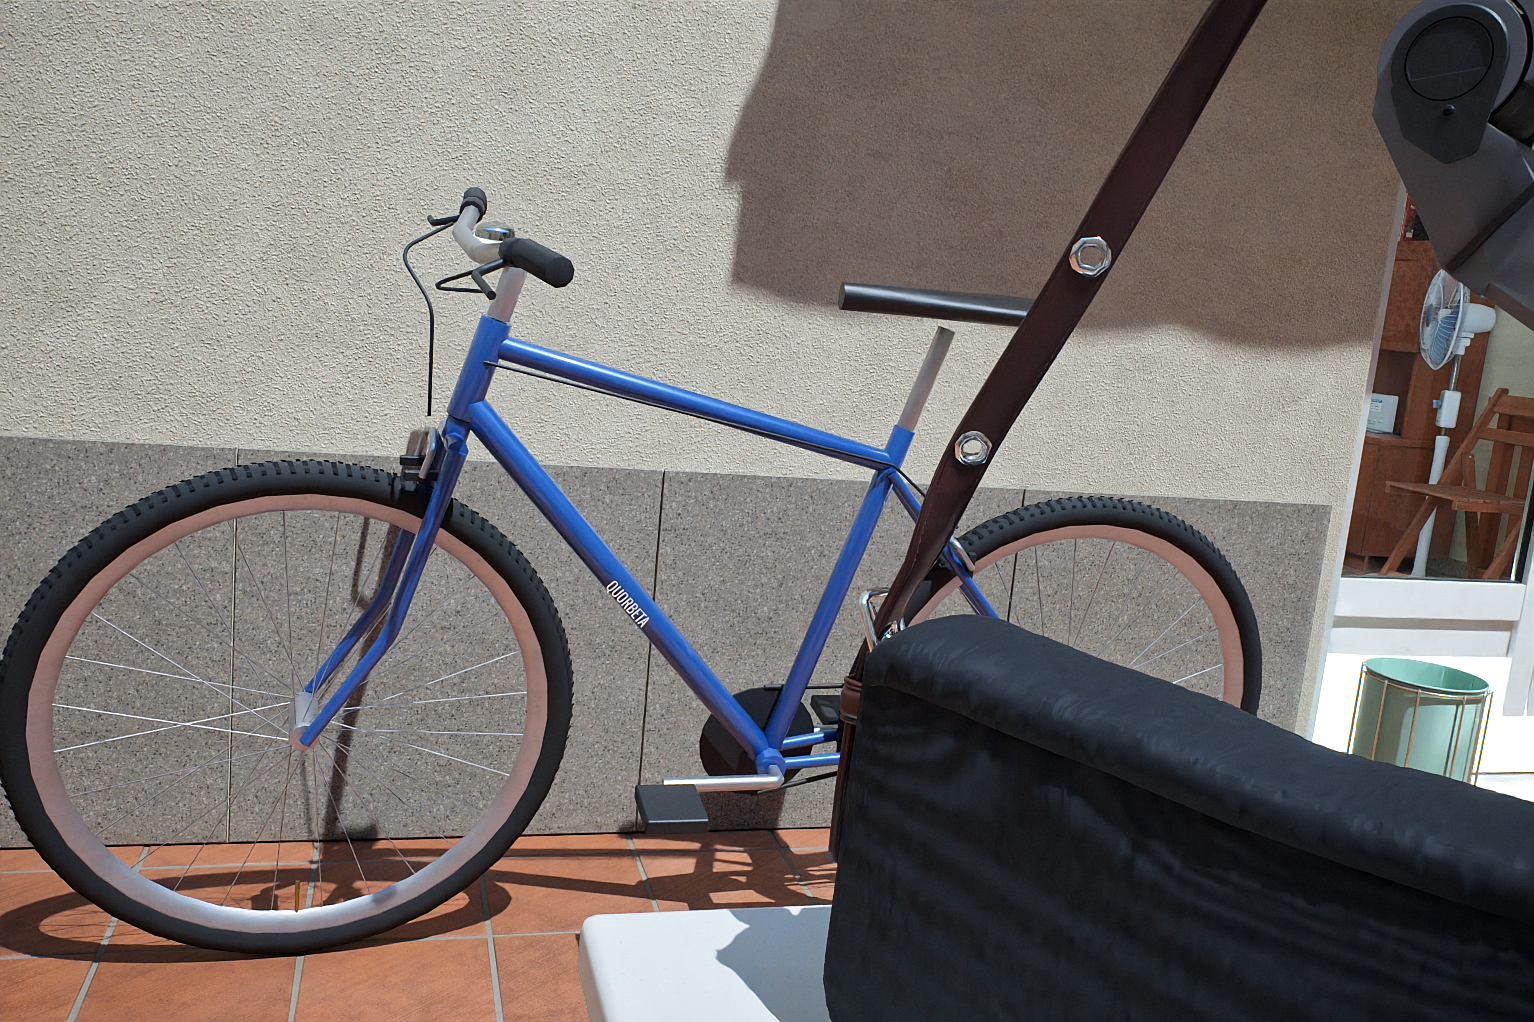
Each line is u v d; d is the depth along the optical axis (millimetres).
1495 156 543
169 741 1945
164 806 1961
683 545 2097
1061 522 1780
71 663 1888
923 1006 302
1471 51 544
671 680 2135
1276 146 2250
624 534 2068
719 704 1735
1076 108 2141
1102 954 269
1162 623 2363
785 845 2179
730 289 2047
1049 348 316
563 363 1546
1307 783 248
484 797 2089
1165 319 2257
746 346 2070
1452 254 568
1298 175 2272
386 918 1722
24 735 1489
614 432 2041
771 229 2046
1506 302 558
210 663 1939
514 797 1734
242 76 1810
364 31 1840
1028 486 2248
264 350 1884
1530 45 533
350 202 1877
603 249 1984
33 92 1748
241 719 1966
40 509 1839
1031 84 2113
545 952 1766
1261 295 2297
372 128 1866
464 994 1646
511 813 1737
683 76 1967
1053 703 278
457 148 1902
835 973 321
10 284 1783
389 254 1904
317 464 1504
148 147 1796
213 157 1820
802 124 2028
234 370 1879
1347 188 2303
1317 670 2484
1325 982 238
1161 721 269
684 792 1656
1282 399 2349
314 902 1844
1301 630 2446
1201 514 2341
